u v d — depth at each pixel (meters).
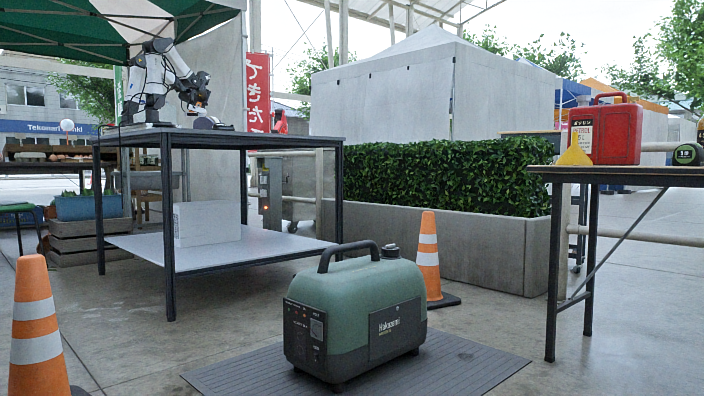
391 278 1.500
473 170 2.669
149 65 2.177
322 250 2.558
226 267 2.160
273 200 3.710
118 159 5.085
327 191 4.584
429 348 1.706
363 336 1.391
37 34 5.234
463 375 1.490
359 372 1.395
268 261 2.317
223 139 2.104
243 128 3.783
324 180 4.552
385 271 1.500
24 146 4.585
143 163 4.740
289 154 3.962
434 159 2.830
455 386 1.417
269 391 1.381
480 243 2.544
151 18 4.640
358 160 3.344
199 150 4.565
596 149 1.680
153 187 3.899
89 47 5.601
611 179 1.398
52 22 5.187
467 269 2.617
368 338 1.408
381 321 1.441
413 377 1.473
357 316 1.366
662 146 1.932
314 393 1.370
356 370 1.382
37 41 5.239
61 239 2.971
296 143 2.383
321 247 2.552
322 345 1.332
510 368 1.542
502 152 2.519
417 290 1.580
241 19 3.704
